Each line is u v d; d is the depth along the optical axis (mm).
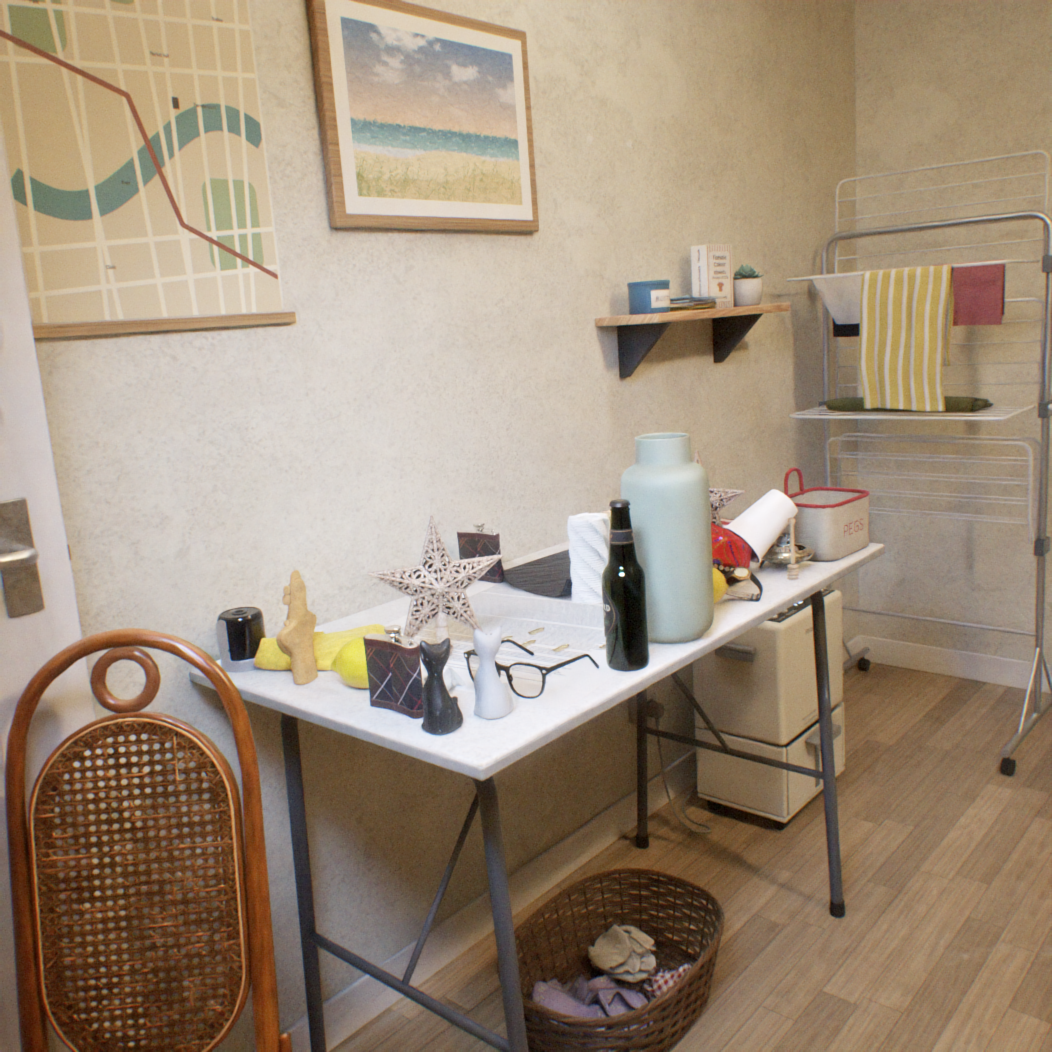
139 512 1439
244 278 1536
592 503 2252
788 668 2306
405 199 1744
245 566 1580
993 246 2947
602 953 1908
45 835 1125
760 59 2666
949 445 3140
